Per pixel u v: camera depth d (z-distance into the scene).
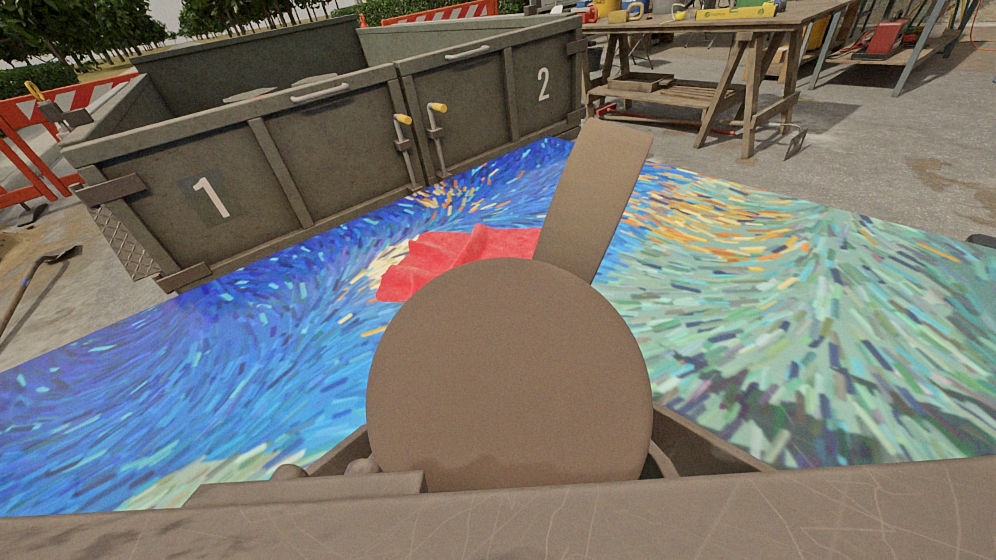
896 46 2.979
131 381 0.566
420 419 0.052
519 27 1.602
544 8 5.907
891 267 0.525
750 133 2.371
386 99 1.123
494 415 0.052
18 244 3.091
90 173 0.798
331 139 1.080
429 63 1.124
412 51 2.447
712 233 0.646
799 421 0.379
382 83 1.096
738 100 2.717
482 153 1.410
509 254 0.680
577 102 1.556
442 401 0.053
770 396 0.404
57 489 0.440
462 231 0.774
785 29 1.964
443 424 0.052
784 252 0.581
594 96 3.280
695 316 0.507
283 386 0.515
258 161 0.997
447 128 1.285
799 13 2.020
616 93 3.060
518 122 1.454
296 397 0.497
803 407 0.390
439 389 0.054
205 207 0.970
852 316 0.470
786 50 3.570
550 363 0.054
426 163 1.265
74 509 0.417
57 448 0.487
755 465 0.063
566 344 0.055
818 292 0.508
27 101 3.369
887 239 0.571
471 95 1.284
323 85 0.985
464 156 1.375
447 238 0.756
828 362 0.425
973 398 0.371
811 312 0.484
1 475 0.466
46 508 0.423
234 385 0.530
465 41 1.950
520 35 1.264
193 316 0.675
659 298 0.543
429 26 2.148
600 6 3.140
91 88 3.566
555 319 0.056
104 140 0.789
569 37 1.421
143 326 0.674
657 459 0.055
